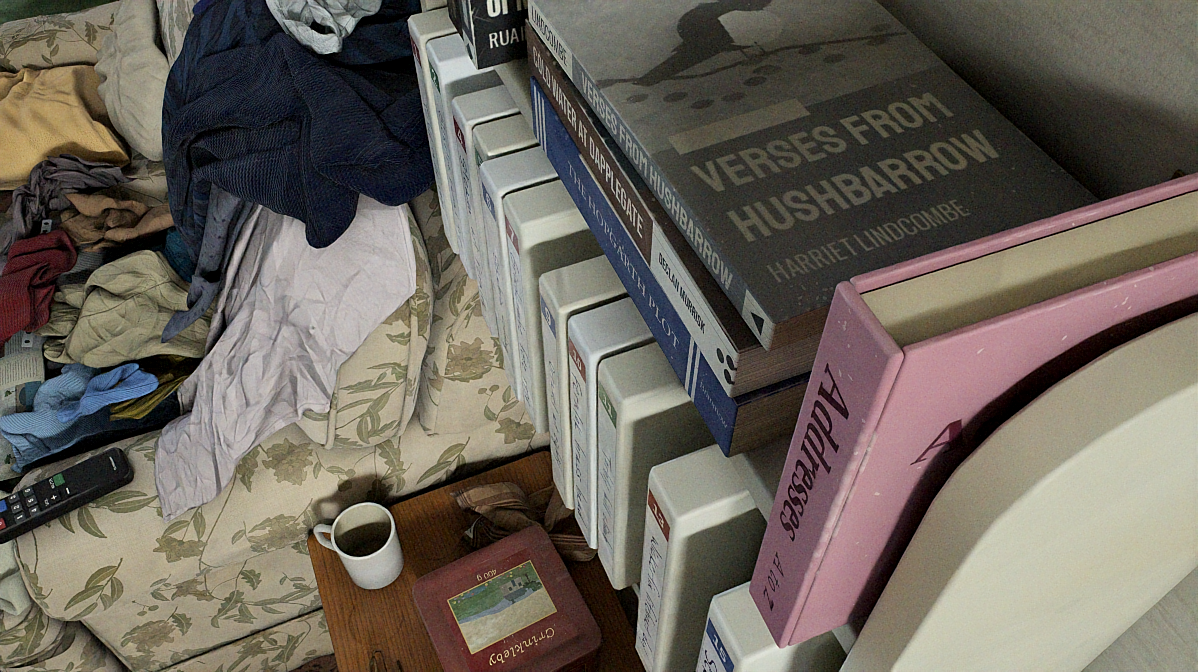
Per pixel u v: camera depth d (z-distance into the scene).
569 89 0.384
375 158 1.026
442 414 1.297
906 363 0.186
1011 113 0.367
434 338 1.197
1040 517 0.217
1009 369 0.205
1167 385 0.195
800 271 0.298
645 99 0.353
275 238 1.063
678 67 0.366
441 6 0.635
